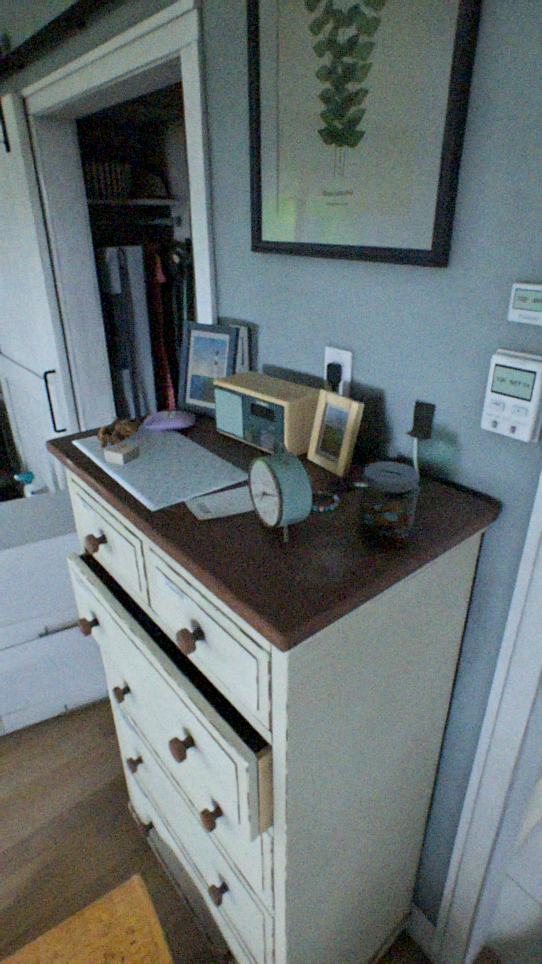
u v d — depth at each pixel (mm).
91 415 2282
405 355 916
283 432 956
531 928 1416
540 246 699
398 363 932
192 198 1233
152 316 2540
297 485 705
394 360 937
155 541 772
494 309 771
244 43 993
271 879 866
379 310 931
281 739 697
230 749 732
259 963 1047
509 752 967
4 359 2824
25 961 1113
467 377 836
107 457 984
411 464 974
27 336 2419
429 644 876
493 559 894
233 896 1041
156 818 1367
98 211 2608
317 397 979
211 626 754
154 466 968
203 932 1307
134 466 969
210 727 767
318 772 773
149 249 2560
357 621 701
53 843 1616
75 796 1746
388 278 897
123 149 2586
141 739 1258
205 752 806
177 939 1399
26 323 2376
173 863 1362
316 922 962
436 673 938
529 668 883
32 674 1919
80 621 1062
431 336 865
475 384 829
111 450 979
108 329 2263
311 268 1026
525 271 722
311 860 860
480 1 668
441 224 770
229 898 1065
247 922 1017
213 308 1297
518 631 880
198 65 1085
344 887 996
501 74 676
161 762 1184
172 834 1296
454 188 756
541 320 710
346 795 864
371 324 953
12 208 2095
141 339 2378
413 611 798
